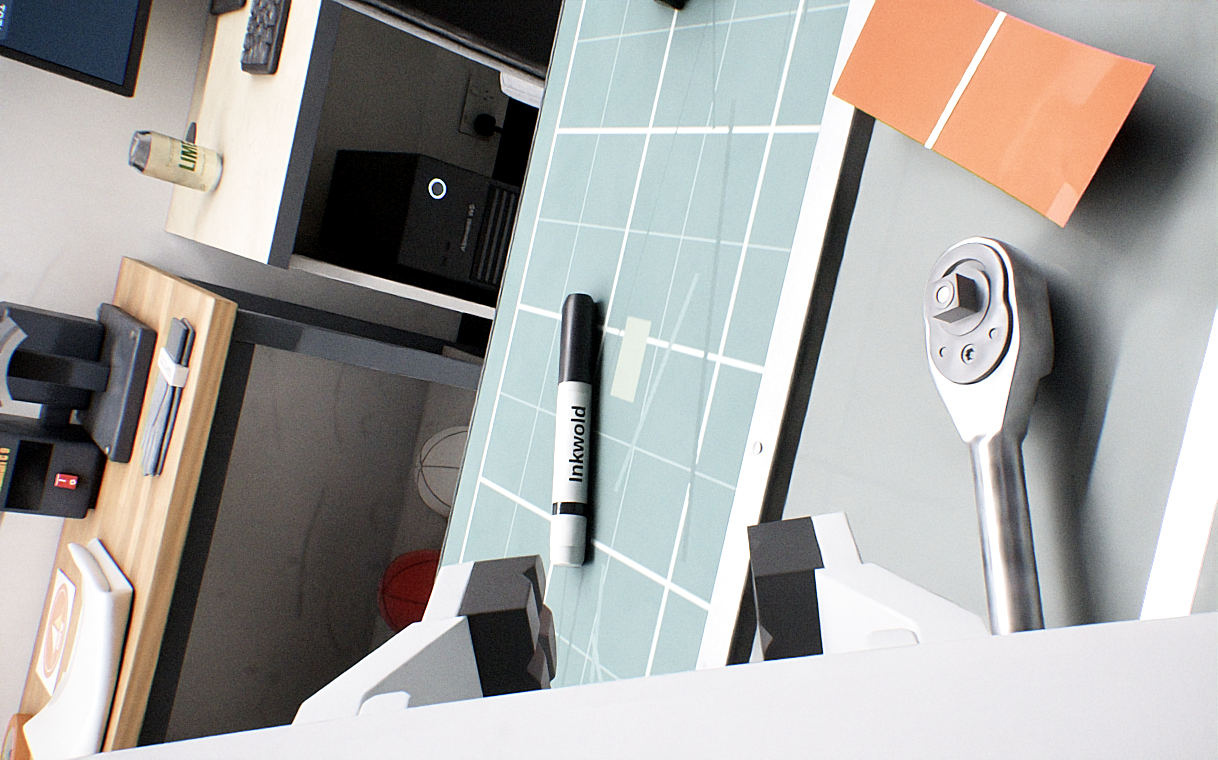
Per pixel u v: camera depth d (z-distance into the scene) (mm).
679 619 518
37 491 1896
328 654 2490
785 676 114
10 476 1871
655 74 608
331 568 2462
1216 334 352
